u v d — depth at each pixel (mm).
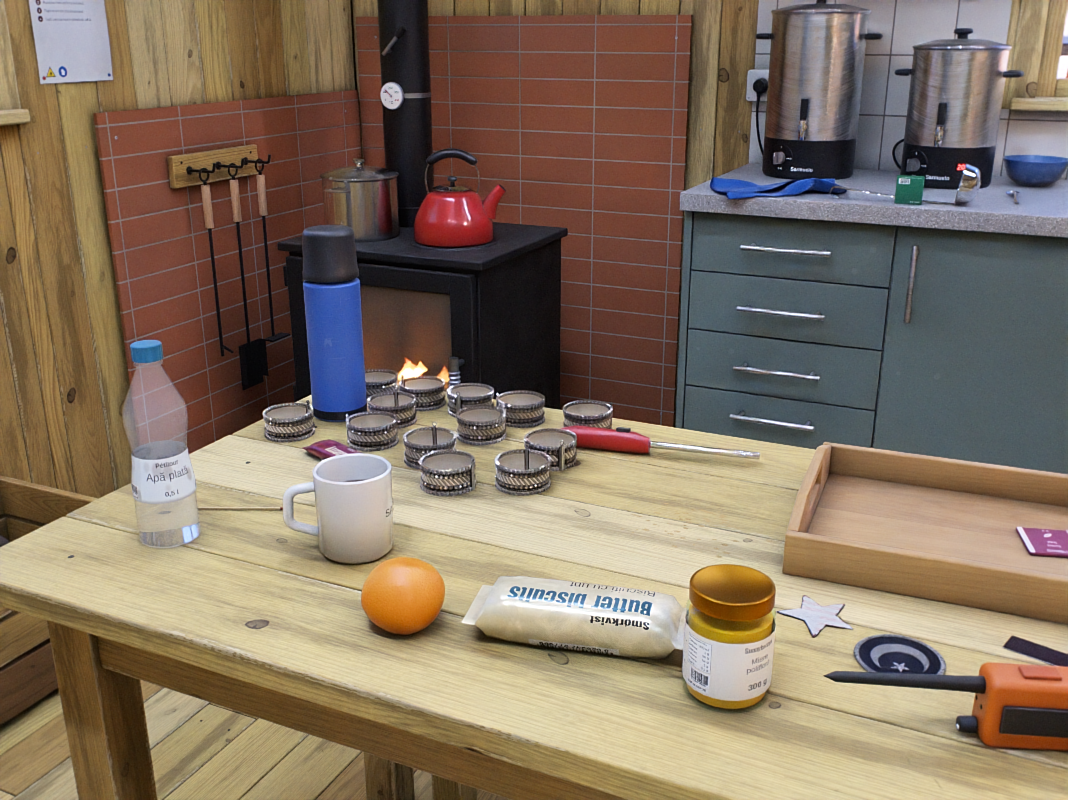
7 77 2284
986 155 2470
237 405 3090
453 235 2552
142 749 1201
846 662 921
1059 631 968
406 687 887
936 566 1007
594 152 3131
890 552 1020
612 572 1074
